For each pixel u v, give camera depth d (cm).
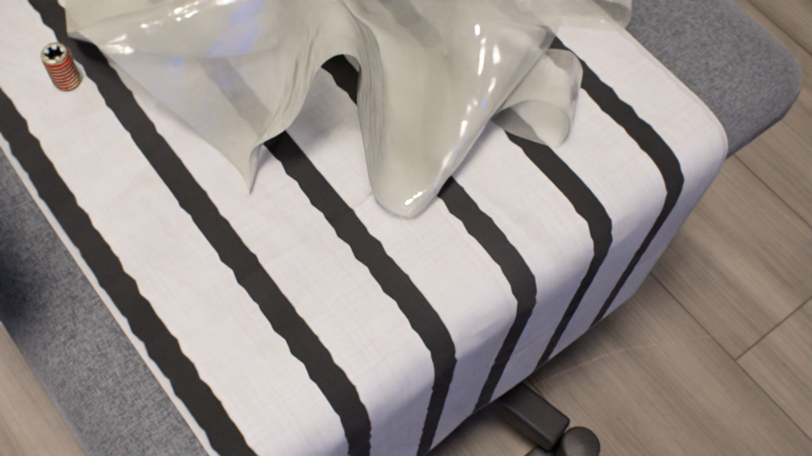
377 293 48.3
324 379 46.1
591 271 55.2
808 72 116.2
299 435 45.3
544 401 84.4
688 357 98.3
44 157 50.9
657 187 53.1
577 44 56.4
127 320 46.9
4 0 55.6
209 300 47.6
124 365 45.9
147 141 51.7
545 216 50.9
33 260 48.2
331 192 50.8
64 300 47.3
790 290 102.4
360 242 49.6
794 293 102.3
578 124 53.7
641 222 54.2
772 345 99.4
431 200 50.9
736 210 106.7
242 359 46.3
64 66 51.1
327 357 46.5
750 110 55.7
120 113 52.4
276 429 45.0
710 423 95.1
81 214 49.5
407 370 47.5
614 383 96.5
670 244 104.2
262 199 50.4
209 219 49.7
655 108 54.5
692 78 55.7
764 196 107.7
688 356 98.3
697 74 55.9
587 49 56.2
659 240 62.4
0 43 54.2
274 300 47.8
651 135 53.6
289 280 48.3
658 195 53.4
